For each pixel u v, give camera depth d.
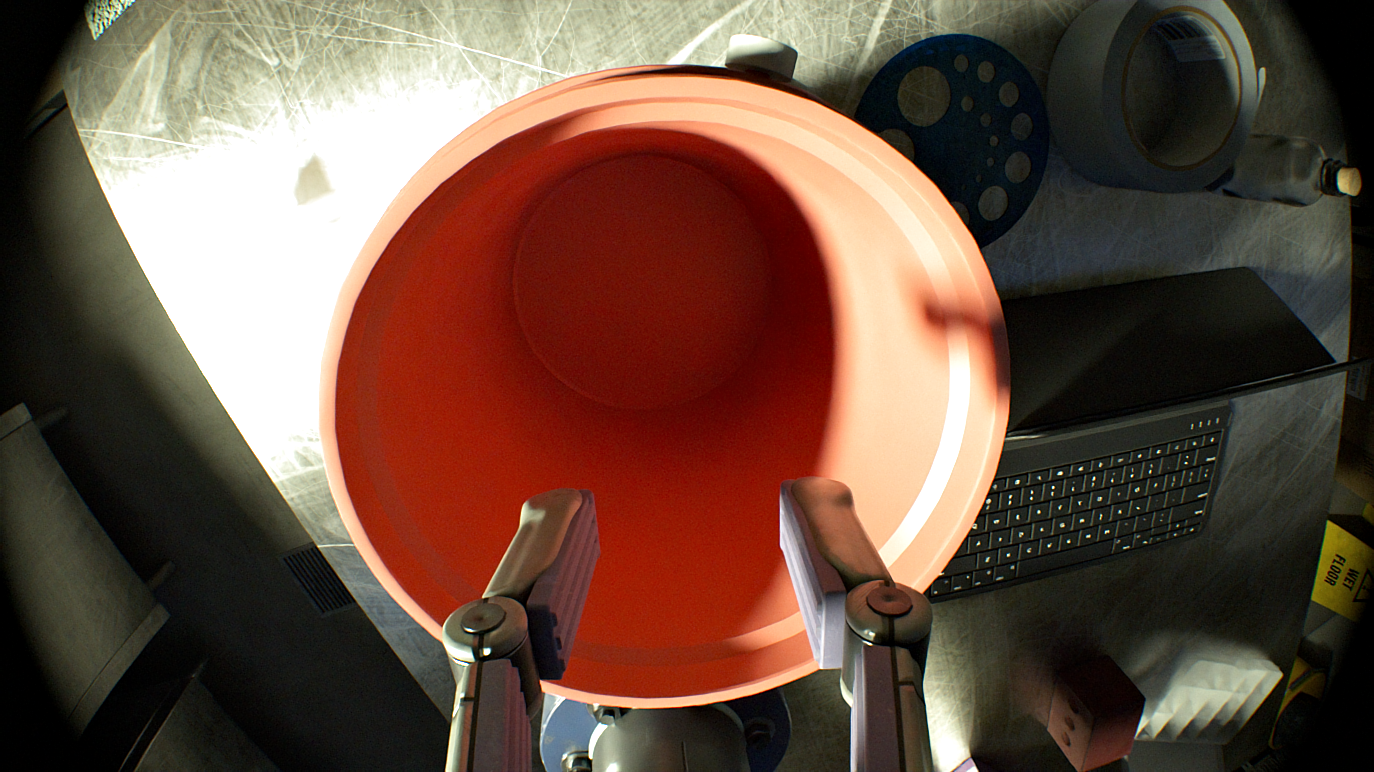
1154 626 0.485
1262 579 0.488
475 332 0.251
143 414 1.211
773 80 0.140
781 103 0.124
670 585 0.219
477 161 0.127
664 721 0.362
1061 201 0.344
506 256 0.293
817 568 0.094
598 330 0.338
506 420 0.260
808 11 0.296
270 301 0.315
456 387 0.222
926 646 0.082
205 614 1.401
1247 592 0.490
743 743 0.384
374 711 1.559
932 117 0.320
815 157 0.147
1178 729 0.552
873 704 0.069
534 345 0.336
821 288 0.261
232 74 0.274
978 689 0.482
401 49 0.281
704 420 0.331
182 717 1.191
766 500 0.248
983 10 0.303
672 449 0.312
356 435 0.150
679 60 0.298
